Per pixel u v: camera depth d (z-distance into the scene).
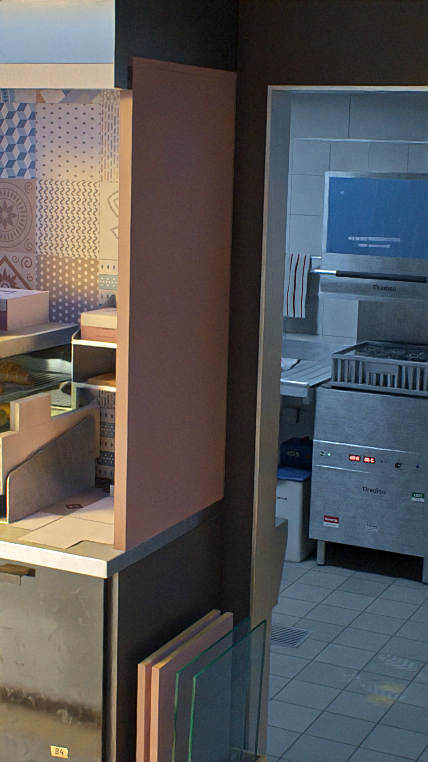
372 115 6.197
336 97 6.263
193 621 3.193
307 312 6.505
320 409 5.842
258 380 3.185
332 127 6.295
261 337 3.163
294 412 6.577
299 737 4.240
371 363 5.729
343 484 5.848
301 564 6.018
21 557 2.851
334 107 6.275
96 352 3.274
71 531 2.950
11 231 3.433
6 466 2.987
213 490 3.220
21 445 3.036
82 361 3.215
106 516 3.066
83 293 3.364
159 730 2.878
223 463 3.259
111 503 3.187
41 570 2.869
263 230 3.117
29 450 3.070
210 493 3.205
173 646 2.982
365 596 5.608
